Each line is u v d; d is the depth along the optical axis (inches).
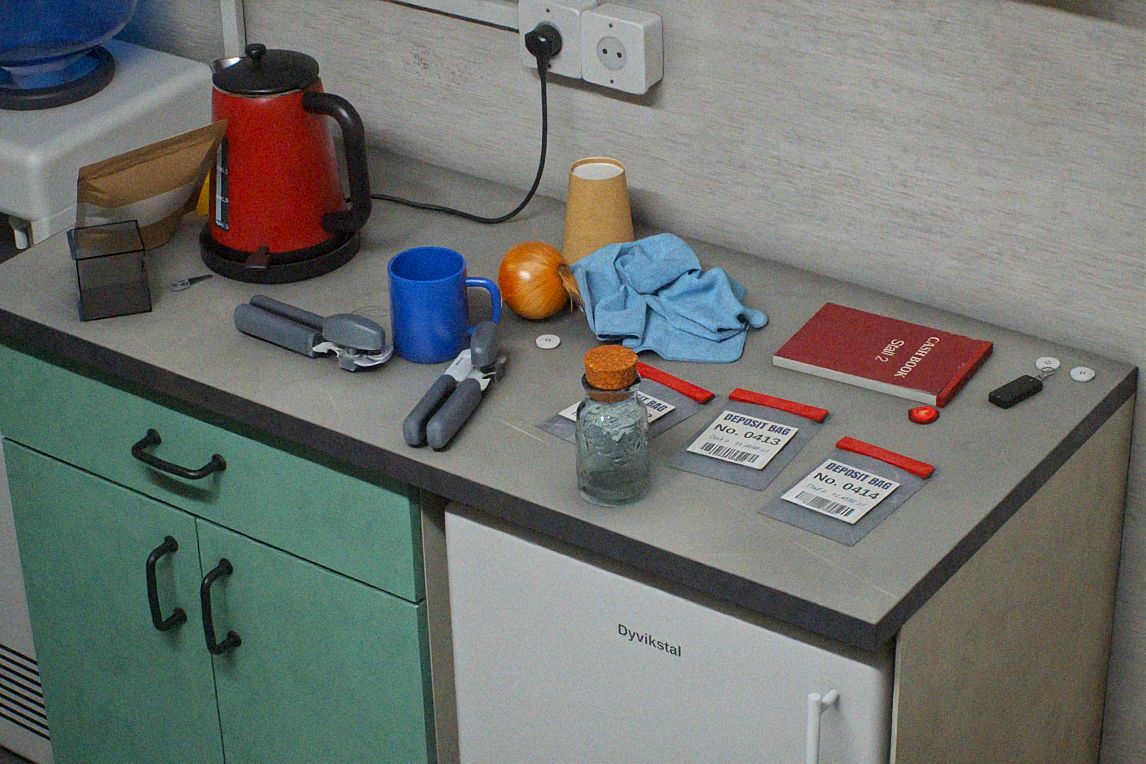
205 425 108.86
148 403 110.54
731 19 110.07
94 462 114.62
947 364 104.66
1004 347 106.75
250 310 108.24
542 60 113.81
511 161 120.82
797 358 105.41
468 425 102.32
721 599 95.93
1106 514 106.73
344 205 115.09
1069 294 105.82
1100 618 109.69
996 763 103.83
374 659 108.74
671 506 96.82
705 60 111.79
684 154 114.64
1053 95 102.33
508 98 119.31
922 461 99.13
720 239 115.46
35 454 117.07
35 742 139.14
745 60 110.55
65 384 113.51
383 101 124.03
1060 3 100.38
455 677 106.13
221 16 128.12
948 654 96.21
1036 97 102.84
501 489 98.16
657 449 100.40
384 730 110.38
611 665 100.27
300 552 108.65
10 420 117.14
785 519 95.72
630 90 112.59
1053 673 106.58
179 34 130.44
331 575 108.08
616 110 115.86
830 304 109.29
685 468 99.02
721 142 113.16
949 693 97.38
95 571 118.08
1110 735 114.07
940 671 96.01
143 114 123.76
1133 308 104.26
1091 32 100.11
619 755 102.17
